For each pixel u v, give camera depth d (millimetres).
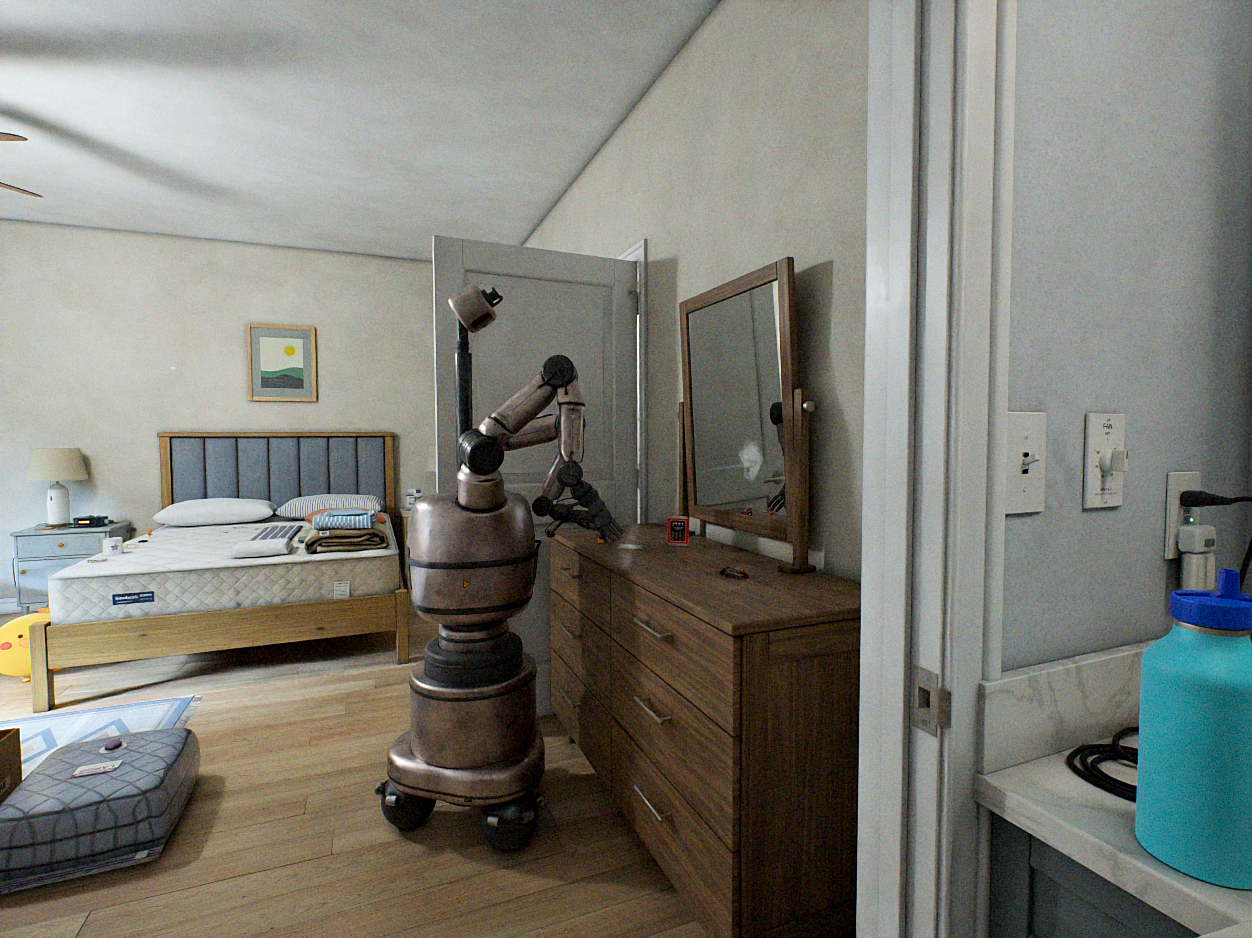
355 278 5163
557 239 4057
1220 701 501
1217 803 504
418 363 5380
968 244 652
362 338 5202
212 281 4780
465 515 1812
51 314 4418
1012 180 660
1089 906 600
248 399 4883
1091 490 749
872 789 765
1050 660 741
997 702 677
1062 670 717
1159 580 820
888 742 725
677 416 2363
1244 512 893
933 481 673
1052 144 706
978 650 675
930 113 667
